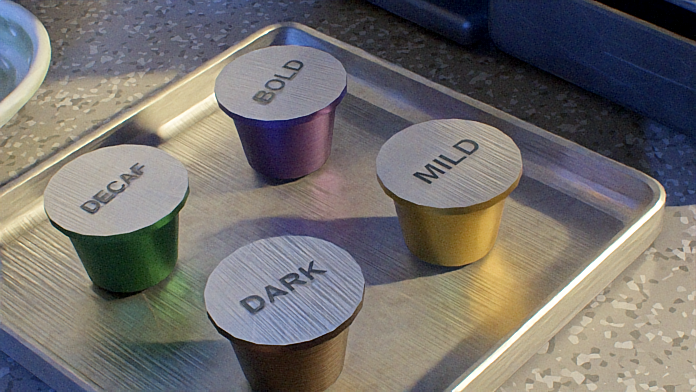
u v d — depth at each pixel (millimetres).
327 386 335
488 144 364
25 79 418
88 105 446
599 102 428
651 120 419
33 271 380
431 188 351
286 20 478
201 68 429
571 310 348
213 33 475
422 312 357
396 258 374
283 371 324
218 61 433
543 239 376
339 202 394
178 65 460
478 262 370
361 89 435
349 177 402
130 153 372
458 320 353
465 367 341
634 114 422
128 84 454
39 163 423
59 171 368
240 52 439
